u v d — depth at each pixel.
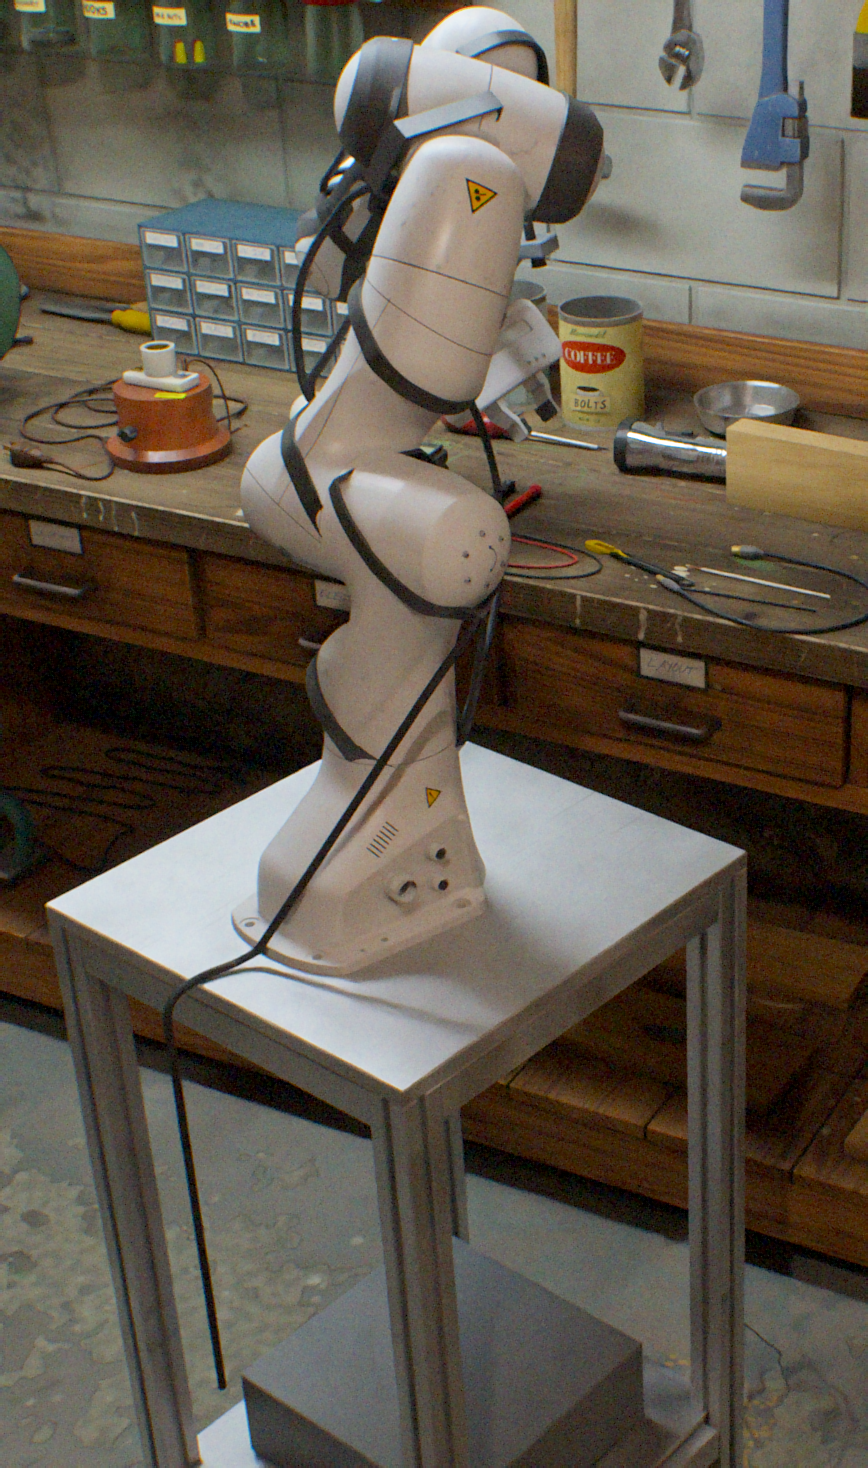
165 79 2.915
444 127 1.656
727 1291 2.102
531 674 2.320
